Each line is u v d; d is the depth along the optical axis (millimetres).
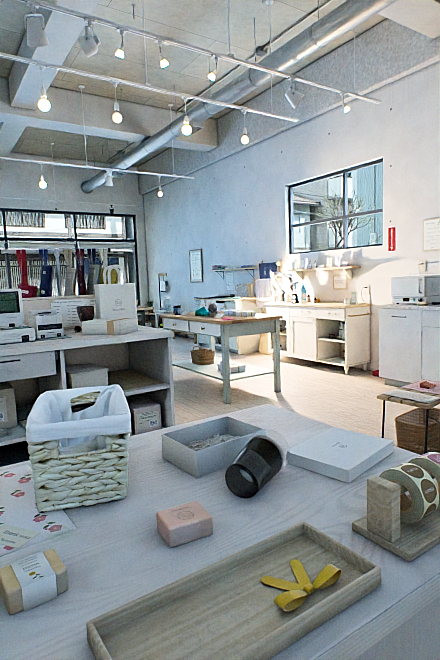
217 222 7868
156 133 6480
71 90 6114
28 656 424
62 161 9333
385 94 4862
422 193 4610
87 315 2400
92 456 697
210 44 5054
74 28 4031
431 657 584
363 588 484
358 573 517
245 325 4239
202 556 568
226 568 526
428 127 4491
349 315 5086
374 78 4845
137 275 10504
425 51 4343
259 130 6532
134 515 674
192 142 7187
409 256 4801
